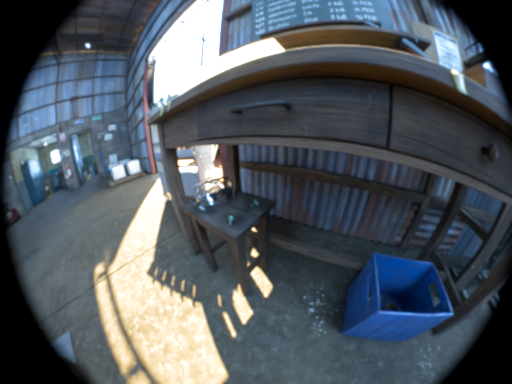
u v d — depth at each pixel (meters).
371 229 0.812
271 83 0.205
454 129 0.064
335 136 0.190
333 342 0.300
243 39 0.743
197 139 0.365
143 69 1.800
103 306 0.255
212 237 0.953
